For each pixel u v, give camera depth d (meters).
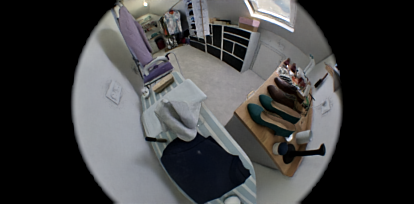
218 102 1.346
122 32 0.122
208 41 1.802
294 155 0.154
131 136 0.222
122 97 0.267
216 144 0.261
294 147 0.196
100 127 0.077
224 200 0.141
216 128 0.299
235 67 1.701
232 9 0.669
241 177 0.167
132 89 0.408
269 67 1.232
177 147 0.223
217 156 0.214
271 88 0.359
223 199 0.144
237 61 1.524
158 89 0.386
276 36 0.656
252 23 0.645
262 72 1.476
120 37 0.258
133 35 0.198
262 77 1.558
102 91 0.120
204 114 0.330
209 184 0.147
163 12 1.330
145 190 0.089
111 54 0.176
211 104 1.337
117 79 0.248
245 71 1.700
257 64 1.466
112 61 0.197
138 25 0.296
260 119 0.285
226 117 1.210
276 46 0.797
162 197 0.112
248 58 1.353
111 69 0.191
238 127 0.465
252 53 1.285
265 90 0.396
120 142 0.143
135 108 0.363
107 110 0.135
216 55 1.980
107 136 0.095
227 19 1.126
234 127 0.529
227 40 1.316
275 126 0.223
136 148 0.209
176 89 0.397
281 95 0.314
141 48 0.301
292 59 0.661
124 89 0.306
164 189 0.158
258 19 0.593
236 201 0.109
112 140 0.110
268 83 0.422
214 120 0.315
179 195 0.179
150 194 0.089
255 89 1.428
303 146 0.165
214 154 0.219
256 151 0.399
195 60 2.042
